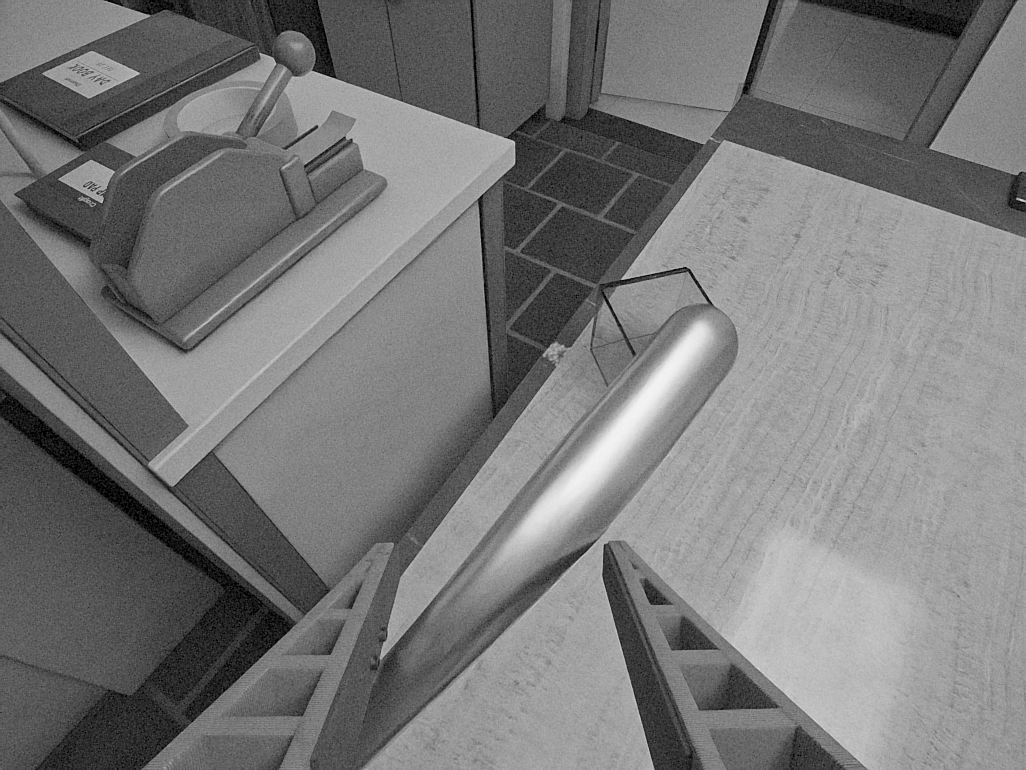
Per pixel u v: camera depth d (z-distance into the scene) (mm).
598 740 348
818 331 531
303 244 397
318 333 381
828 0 2686
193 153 361
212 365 354
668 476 448
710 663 91
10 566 736
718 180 661
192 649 1103
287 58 400
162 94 517
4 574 734
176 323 355
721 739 78
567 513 122
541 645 379
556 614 390
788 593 396
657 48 2060
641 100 2215
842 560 409
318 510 498
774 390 493
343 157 420
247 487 403
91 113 497
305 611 549
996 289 560
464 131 497
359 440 505
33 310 232
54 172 448
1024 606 388
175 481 330
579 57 1963
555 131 2098
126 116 500
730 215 625
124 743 1012
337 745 82
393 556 127
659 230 612
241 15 1813
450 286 523
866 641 378
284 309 380
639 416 133
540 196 1884
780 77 2312
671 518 428
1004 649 373
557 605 394
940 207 636
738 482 445
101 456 293
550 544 120
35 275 227
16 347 234
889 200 639
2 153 489
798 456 457
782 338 526
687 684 92
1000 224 620
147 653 1038
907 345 520
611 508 126
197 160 365
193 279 359
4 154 488
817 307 548
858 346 520
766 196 644
